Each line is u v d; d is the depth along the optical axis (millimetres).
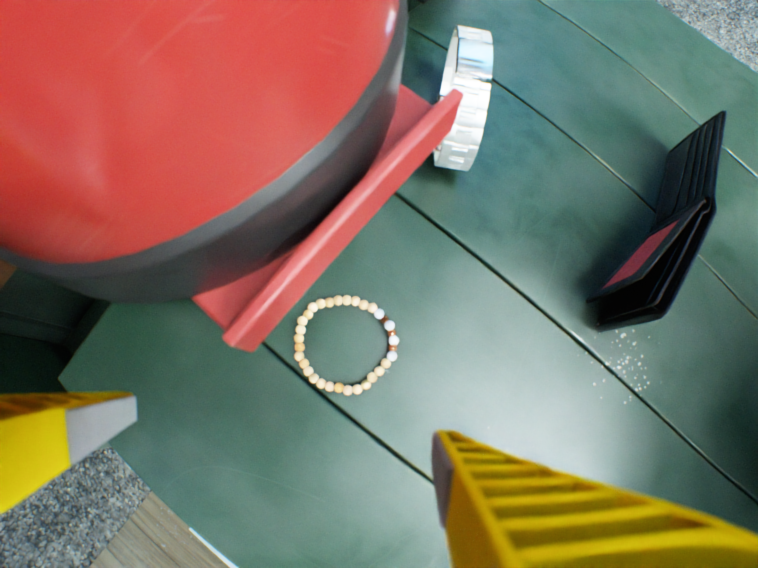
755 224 302
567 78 323
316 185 97
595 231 291
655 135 316
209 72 50
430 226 287
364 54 80
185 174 66
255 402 256
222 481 244
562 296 279
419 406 260
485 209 291
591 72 327
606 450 256
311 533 239
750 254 295
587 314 277
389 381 263
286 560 233
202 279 103
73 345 324
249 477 245
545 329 274
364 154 110
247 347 108
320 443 252
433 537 241
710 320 280
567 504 51
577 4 348
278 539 237
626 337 274
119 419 91
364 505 245
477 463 75
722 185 309
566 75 324
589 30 340
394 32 97
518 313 276
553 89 319
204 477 244
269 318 108
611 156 307
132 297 104
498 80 317
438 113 113
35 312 271
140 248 81
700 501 247
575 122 312
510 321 274
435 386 263
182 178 67
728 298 284
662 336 275
